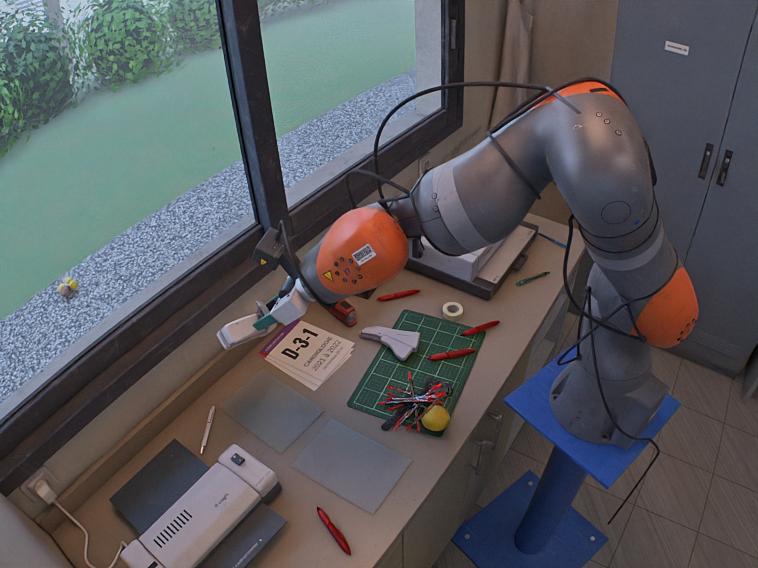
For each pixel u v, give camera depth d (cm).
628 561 160.1
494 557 168.4
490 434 147.9
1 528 62.9
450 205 69.3
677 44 156.5
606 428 107.7
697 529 164.3
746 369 219.0
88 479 100.5
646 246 71.2
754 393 209.4
